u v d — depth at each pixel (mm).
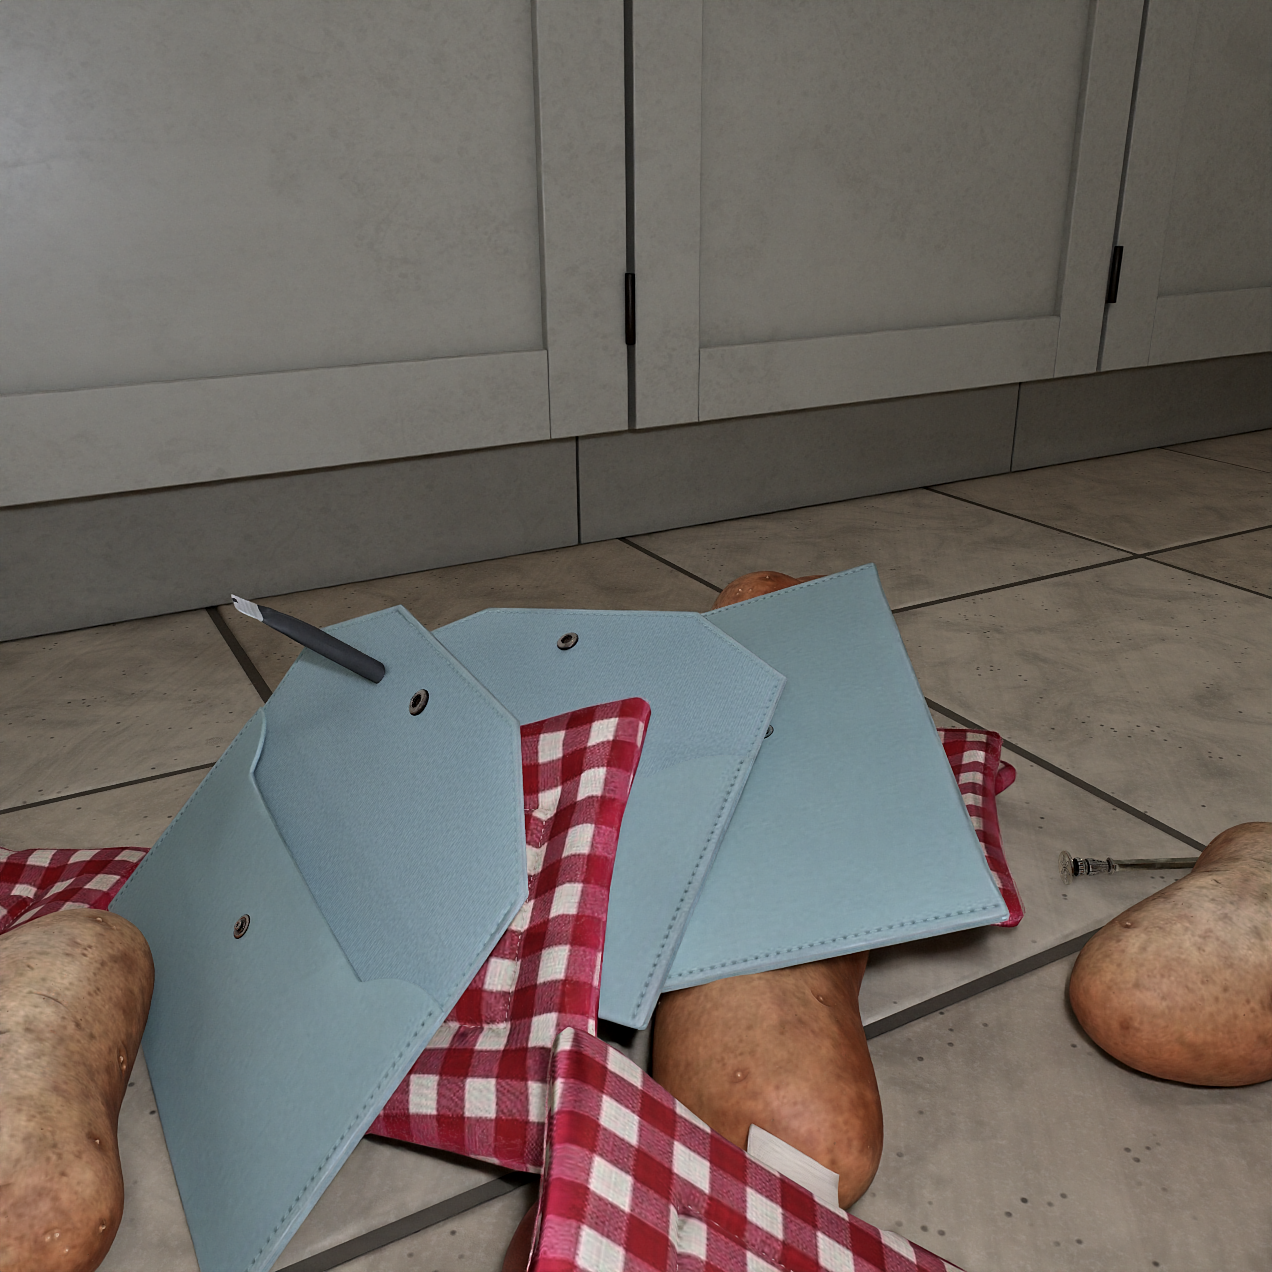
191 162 636
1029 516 983
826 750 391
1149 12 913
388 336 716
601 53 716
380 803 368
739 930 342
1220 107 992
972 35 851
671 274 785
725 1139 276
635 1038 400
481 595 811
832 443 1004
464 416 747
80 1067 319
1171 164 974
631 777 370
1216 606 781
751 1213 258
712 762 388
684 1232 243
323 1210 334
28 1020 321
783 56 784
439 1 670
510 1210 334
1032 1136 358
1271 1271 314
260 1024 343
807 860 354
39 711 645
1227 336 1075
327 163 669
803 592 486
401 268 707
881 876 341
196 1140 340
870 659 429
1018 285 946
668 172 762
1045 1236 325
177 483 676
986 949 443
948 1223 329
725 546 914
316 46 647
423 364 723
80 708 648
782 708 418
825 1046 313
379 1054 307
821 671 430
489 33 689
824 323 867
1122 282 989
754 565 870
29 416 629
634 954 342
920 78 841
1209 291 1057
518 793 322
